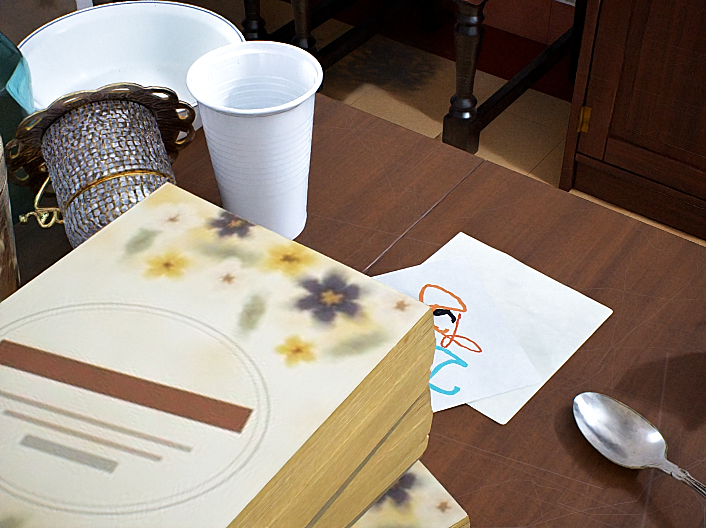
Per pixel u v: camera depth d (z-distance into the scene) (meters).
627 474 0.459
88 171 0.527
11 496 0.258
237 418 0.276
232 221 0.338
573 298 0.544
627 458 0.461
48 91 0.672
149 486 0.260
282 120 0.514
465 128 1.745
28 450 0.269
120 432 0.273
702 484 0.436
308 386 0.284
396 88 2.122
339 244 0.579
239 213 0.560
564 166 1.824
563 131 2.000
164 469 0.264
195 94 0.513
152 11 0.708
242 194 0.548
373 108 2.066
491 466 0.463
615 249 0.574
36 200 0.556
